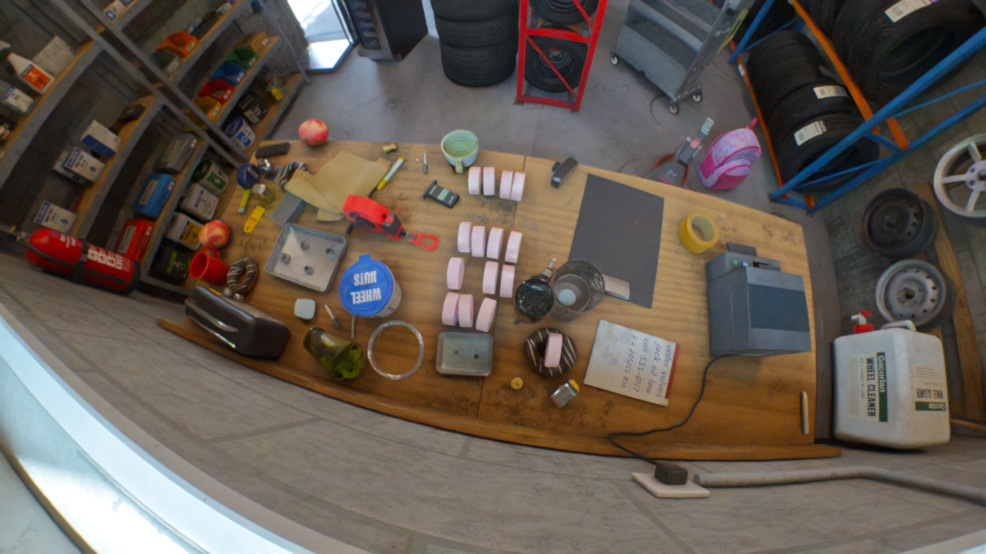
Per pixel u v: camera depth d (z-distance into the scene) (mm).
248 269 697
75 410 112
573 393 573
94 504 94
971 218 636
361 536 160
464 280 708
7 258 483
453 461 371
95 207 859
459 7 1440
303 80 2108
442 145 745
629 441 574
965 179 626
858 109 1115
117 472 102
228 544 96
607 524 235
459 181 786
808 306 660
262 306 701
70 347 223
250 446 233
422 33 2271
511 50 1808
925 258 928
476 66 1841
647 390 616
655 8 1702
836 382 648
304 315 660
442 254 727
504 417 619
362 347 668
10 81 493
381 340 672
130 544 89
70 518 89
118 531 91
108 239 1142
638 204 753
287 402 427
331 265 725
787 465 439
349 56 2301
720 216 744
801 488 302
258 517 108
